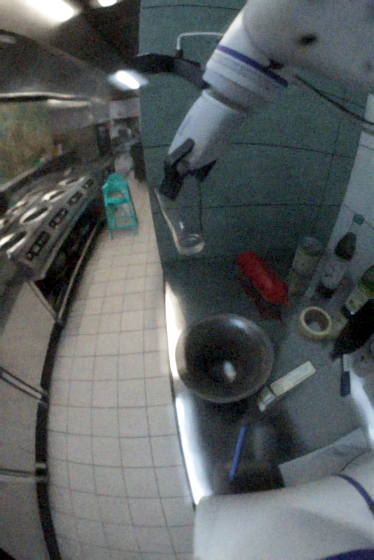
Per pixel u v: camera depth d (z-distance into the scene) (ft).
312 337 1.731
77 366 3.895
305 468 0.890
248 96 0.578
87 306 5.264
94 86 7.979
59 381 3.500
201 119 0.671
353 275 2.356
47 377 3.483
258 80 0.514
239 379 0.953
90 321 4.903
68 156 6.898
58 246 4.141
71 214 4.973
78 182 5.884
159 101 1.256
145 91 1.166
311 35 0.165
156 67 0.551
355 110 1.513
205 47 0.998
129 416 3.283
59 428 2.681
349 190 2.176
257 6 0.176
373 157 1.669
